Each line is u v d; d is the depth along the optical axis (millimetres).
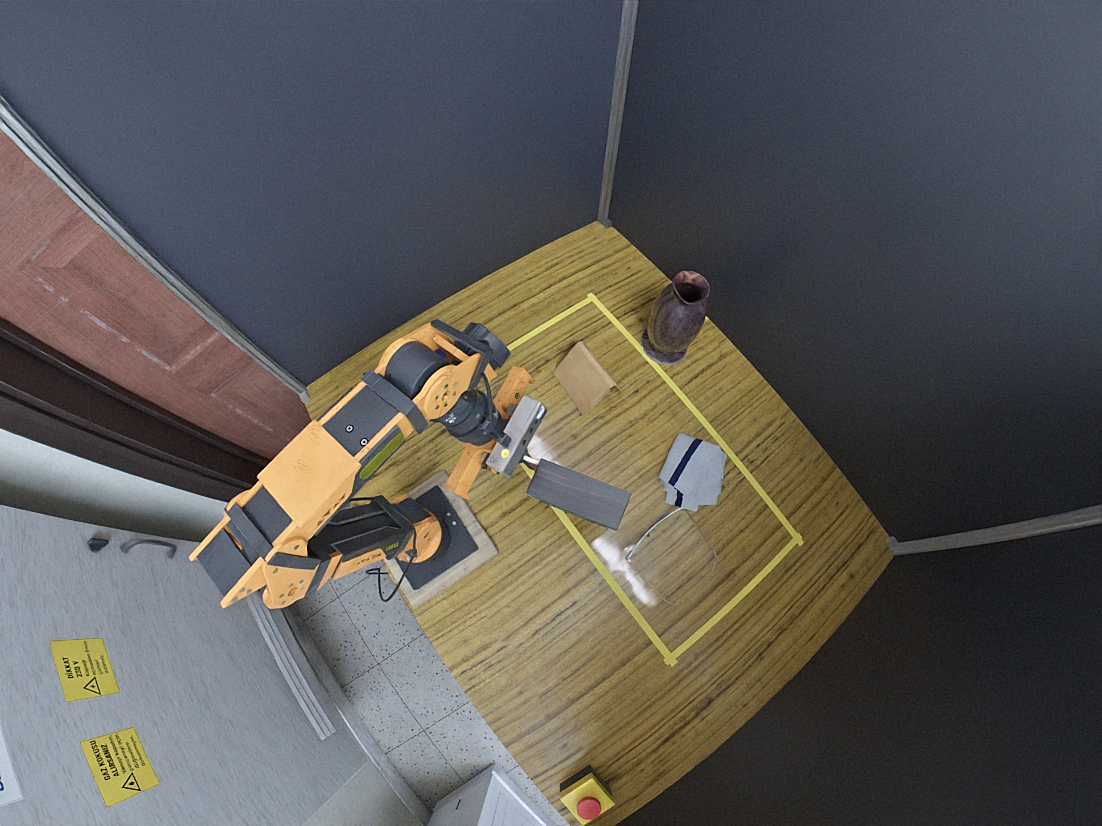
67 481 516
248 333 618
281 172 448
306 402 814
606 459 782
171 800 329
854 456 718
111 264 451
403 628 1332
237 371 833
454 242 784
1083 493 311
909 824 226
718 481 755
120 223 325
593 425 807
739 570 706
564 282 933
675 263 887
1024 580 353
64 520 441
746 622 671
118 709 354
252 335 627
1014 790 171
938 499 564
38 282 363
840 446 742
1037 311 300
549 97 609
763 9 363
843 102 374
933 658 398
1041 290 286
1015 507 422
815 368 700
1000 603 364
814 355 685
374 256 684
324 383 834
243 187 426
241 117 353
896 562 677
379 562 1416
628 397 829
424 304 881
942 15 214
